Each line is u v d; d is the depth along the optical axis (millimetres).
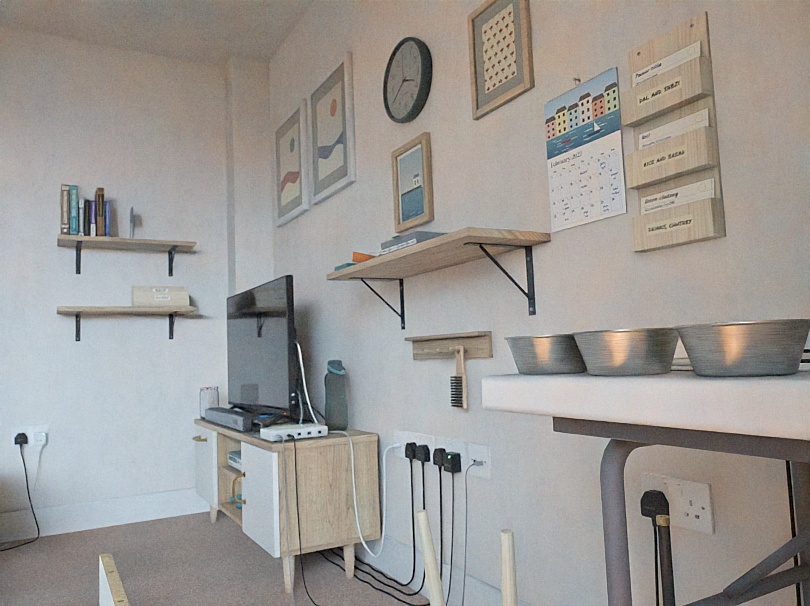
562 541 1461
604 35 1362
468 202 1796
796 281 1010
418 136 1983
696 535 1161
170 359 3189
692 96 1134
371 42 2342
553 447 1489
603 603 1353
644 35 1271
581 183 1407
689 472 1175
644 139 1254
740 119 1093
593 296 1384
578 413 564
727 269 1112
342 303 2554
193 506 3163
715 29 1136
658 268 1238
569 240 1449
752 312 1072
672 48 1203
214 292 3327
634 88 1246
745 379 437
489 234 1411
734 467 1098
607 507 673
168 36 3115
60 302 2974
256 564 2329
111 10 2867
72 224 2868
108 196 3119
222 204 3391
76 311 2871
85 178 3076
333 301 2634
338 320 2587
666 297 1221
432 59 1970
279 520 1991
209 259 3330
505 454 1644
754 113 1072
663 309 1227
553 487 1488
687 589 1177
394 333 2171
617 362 549
